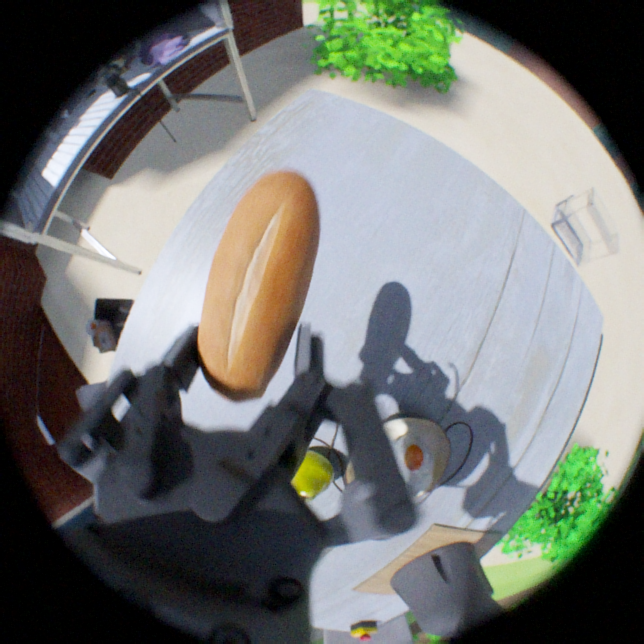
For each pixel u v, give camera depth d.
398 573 0.311
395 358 0.353
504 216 0.367
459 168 0.370
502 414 0.350
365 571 0.330
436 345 0.354
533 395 0.352
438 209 0.365
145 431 0.057
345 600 0.322
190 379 0.111
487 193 0.369
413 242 0.361
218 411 0.346
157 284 0.354
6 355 0.715
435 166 0.369
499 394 0.351
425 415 0.349
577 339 0.358
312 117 0.372
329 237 0.360
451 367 0.353
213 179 0.364
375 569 0.330
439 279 0.359
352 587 0.326
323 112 0.373
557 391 0.352
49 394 1.228
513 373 0.353
